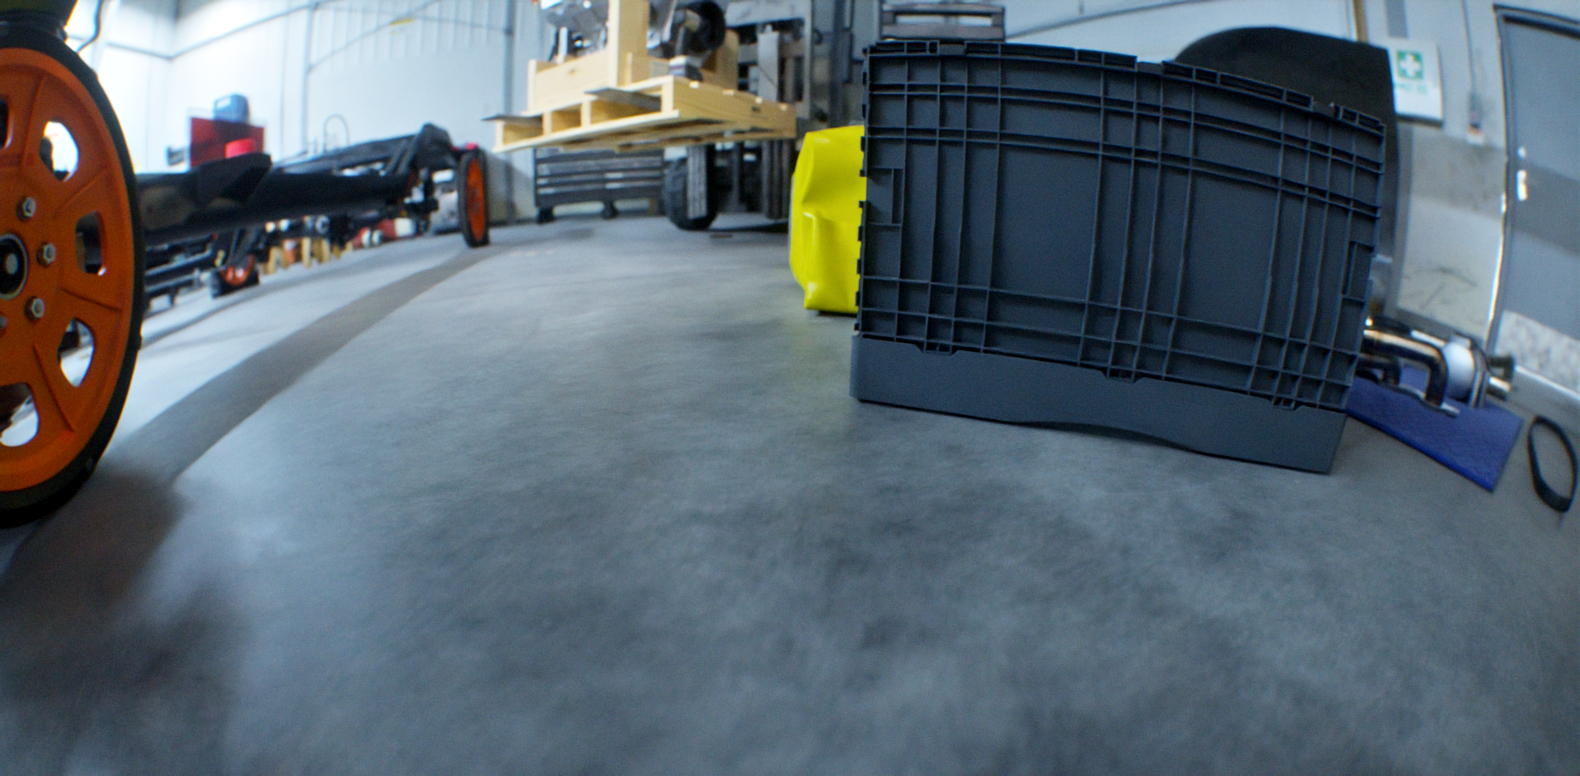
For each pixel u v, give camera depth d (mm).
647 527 353
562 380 627
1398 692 159
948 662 247
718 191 2982
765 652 255
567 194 5292
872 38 7093
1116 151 409
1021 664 242
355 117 4998
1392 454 433
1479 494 317
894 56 445
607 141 1977
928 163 477
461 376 641
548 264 1782
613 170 5322
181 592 206
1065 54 391
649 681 233
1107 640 251
